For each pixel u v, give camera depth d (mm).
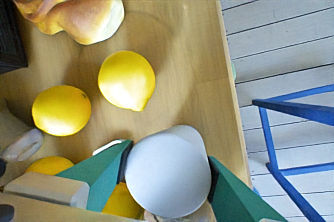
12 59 245
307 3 947
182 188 128
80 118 219
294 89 1004
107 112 256
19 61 254
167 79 234
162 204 133
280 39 991
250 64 1034
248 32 1018
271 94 1030
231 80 221
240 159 227
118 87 182
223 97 223
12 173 303
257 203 88
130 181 137
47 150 284
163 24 227
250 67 1036
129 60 184
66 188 62
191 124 234
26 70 275
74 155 275
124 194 218
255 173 1097
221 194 113
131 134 252
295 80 998
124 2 234
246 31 1019
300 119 1015
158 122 243
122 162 124
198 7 217
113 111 254
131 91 185
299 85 997
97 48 248
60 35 257
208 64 222
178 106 235
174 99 235
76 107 213
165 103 238
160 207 134
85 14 203
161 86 236
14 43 255
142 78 187
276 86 1020
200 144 146
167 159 128
